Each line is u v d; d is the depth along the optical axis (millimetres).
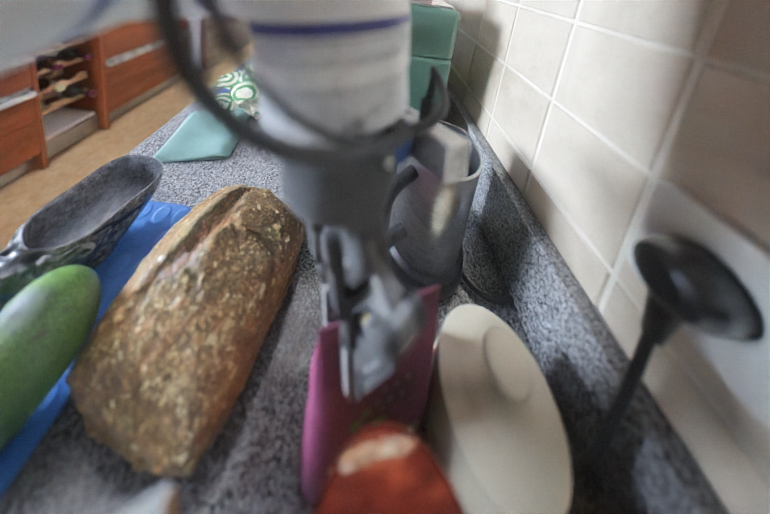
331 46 101
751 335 121
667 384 155
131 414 156
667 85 175
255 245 228
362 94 107
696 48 162
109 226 242
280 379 201
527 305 248
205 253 209
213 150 400
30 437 165
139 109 1596
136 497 152
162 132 437
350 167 116
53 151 1197
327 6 99
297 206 120
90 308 184
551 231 253
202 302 188
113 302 198
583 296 207
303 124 79
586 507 167
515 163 320
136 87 1553
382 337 98
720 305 121
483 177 356
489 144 381
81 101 1370
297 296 251
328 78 102
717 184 145
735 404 129
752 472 122
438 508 101
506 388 152
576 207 230
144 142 411
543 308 229
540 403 164
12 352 153
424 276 259
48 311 167
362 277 115
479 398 161
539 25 310
